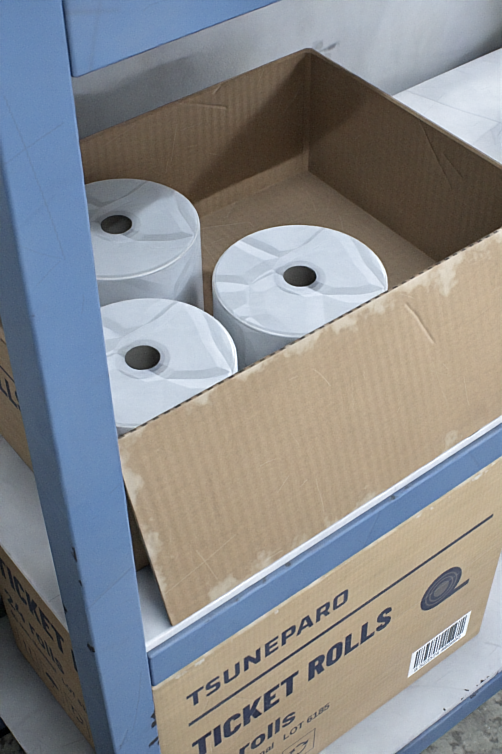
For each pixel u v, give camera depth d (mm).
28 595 901
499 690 1064
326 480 661
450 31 1034
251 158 875
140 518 593
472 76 1028
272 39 904
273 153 887
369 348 652
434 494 732
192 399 592
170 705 759
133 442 577
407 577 880
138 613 591
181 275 730
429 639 986
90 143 770
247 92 833
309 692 887
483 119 979
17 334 449
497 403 728
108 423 491
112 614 577
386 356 661
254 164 881
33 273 416
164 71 855
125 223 756
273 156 889
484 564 964
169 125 805
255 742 878
